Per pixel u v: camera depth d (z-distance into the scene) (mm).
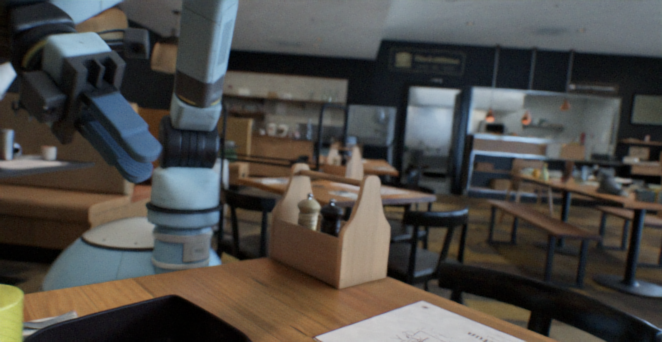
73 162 2797
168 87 8790
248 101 9295
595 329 954
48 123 436
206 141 1091
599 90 8752
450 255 4208
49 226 3040
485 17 6902
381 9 5456
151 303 616
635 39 7505
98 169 3441
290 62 9174
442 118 13279
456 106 9306
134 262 1114
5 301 373
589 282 3690
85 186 3465
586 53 8734
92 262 1108
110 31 487
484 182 9002
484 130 12776
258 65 9228
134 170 413
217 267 995
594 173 3909
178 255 1090
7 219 3059
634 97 8707
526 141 8617
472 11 6643
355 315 793
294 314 776
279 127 9095
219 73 983
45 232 3046
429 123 13319
